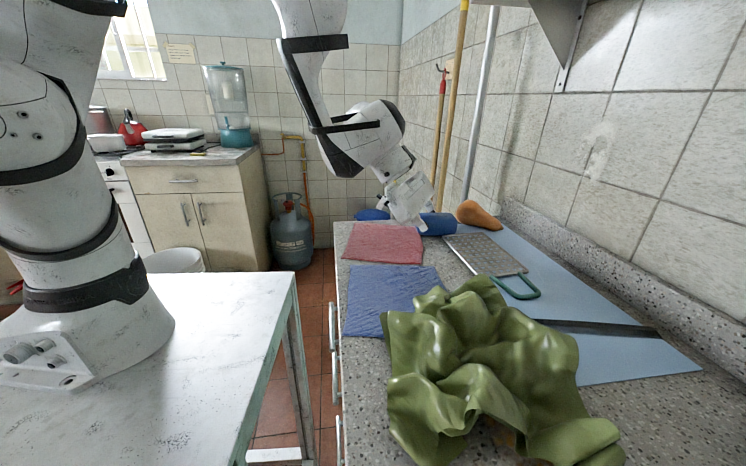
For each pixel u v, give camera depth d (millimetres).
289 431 1119
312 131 527
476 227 751
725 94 363
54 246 328
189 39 1726
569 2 548
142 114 1857
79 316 366
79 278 354
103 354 389
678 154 415
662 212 439
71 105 303
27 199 289
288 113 1981
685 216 411
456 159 1145
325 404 1221
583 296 493
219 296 561
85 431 333
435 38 1301
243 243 1741
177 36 1712
